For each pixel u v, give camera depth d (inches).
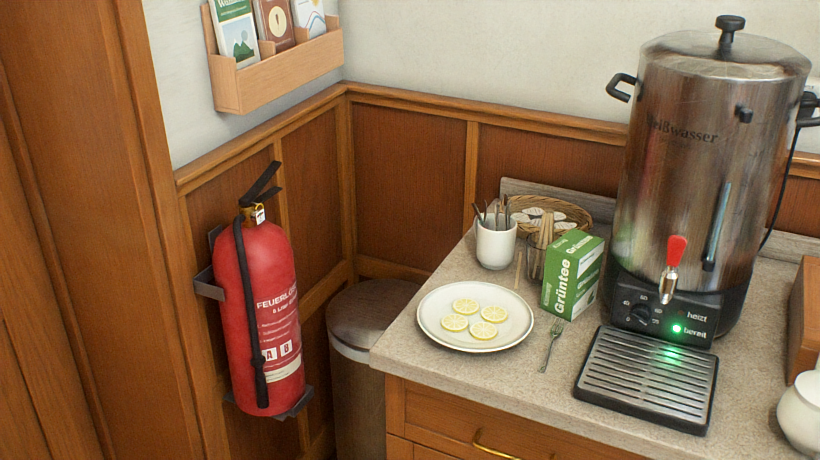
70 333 58.62
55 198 51.85
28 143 50.29
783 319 50.94
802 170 54.88
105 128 46.02
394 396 50.25
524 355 47.38
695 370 44.74
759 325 50.32
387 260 78.31
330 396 83.49
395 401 50.44
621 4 55.98
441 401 48.75
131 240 50.16
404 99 67.17
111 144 46.47
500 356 47.28
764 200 43.56
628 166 46.13
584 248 49.16
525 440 46.96
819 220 56.60
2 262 52.08
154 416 59.68
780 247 57.37
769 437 41.05
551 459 45.65
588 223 59.46
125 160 46.58
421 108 67.07
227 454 64.82
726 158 41.21
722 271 45.16
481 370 46.05
